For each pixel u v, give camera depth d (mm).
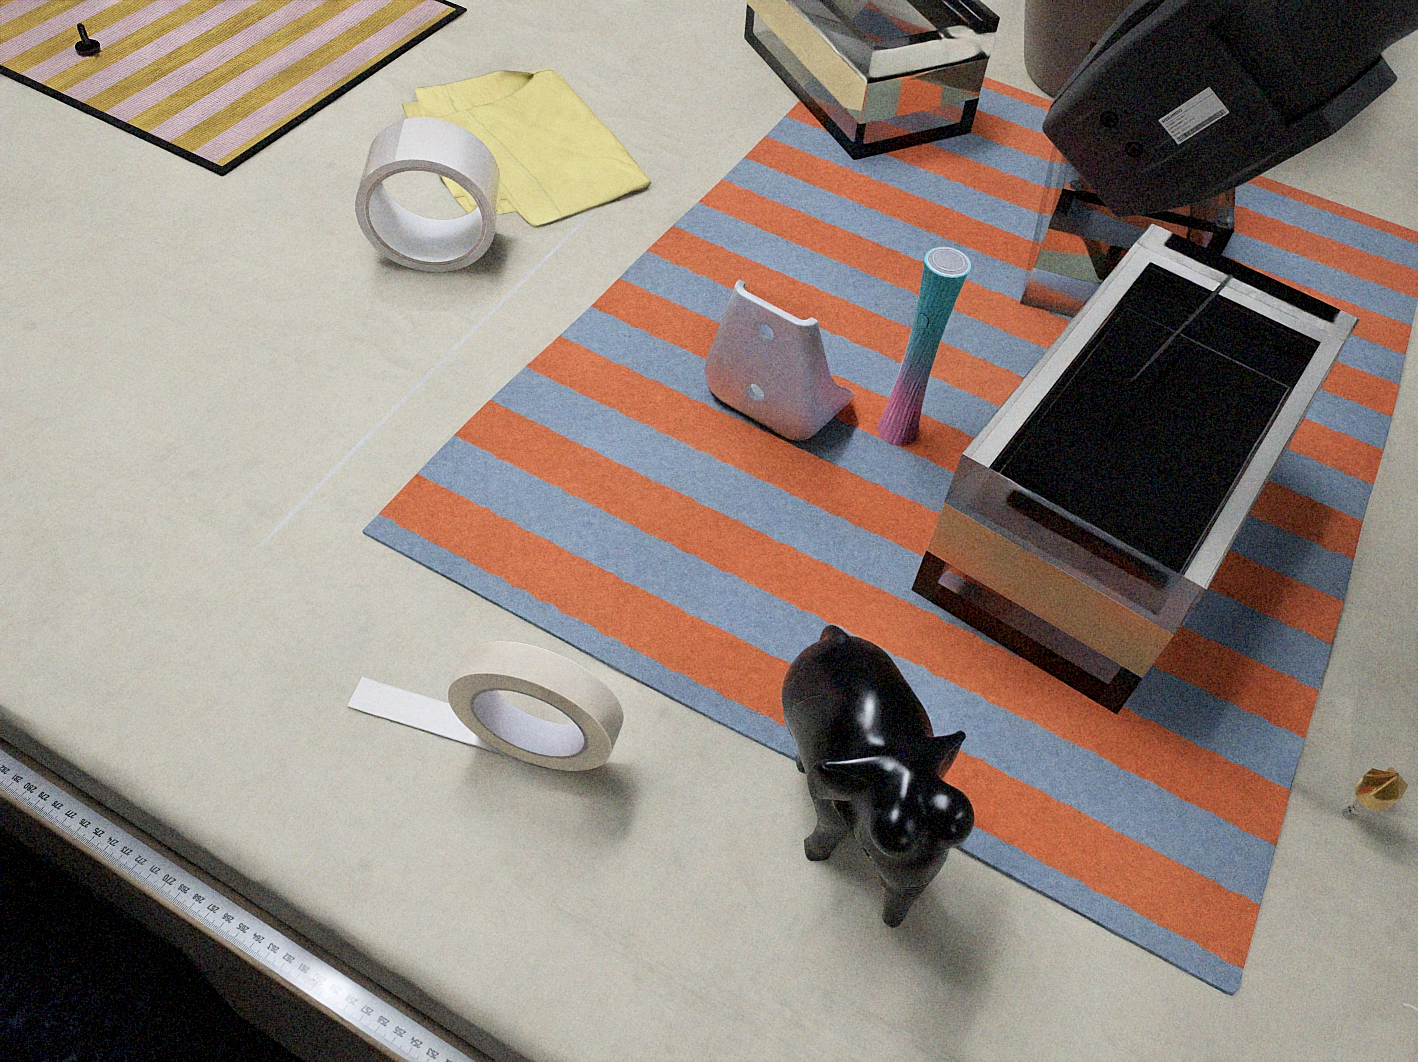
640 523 707
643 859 581
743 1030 535
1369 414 820
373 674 632
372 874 565
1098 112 515
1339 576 727
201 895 607
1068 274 830
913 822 476
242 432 730
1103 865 595
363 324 798
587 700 547
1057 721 646
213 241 838
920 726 514
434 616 658
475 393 766
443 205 884
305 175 893
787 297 846
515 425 748
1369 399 830
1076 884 588
